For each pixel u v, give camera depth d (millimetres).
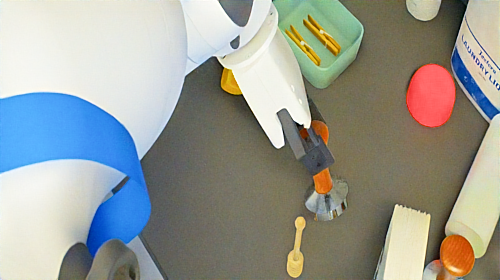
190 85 994
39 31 221
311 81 1009
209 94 991
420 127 1007
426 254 913
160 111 310
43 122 214
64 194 232
